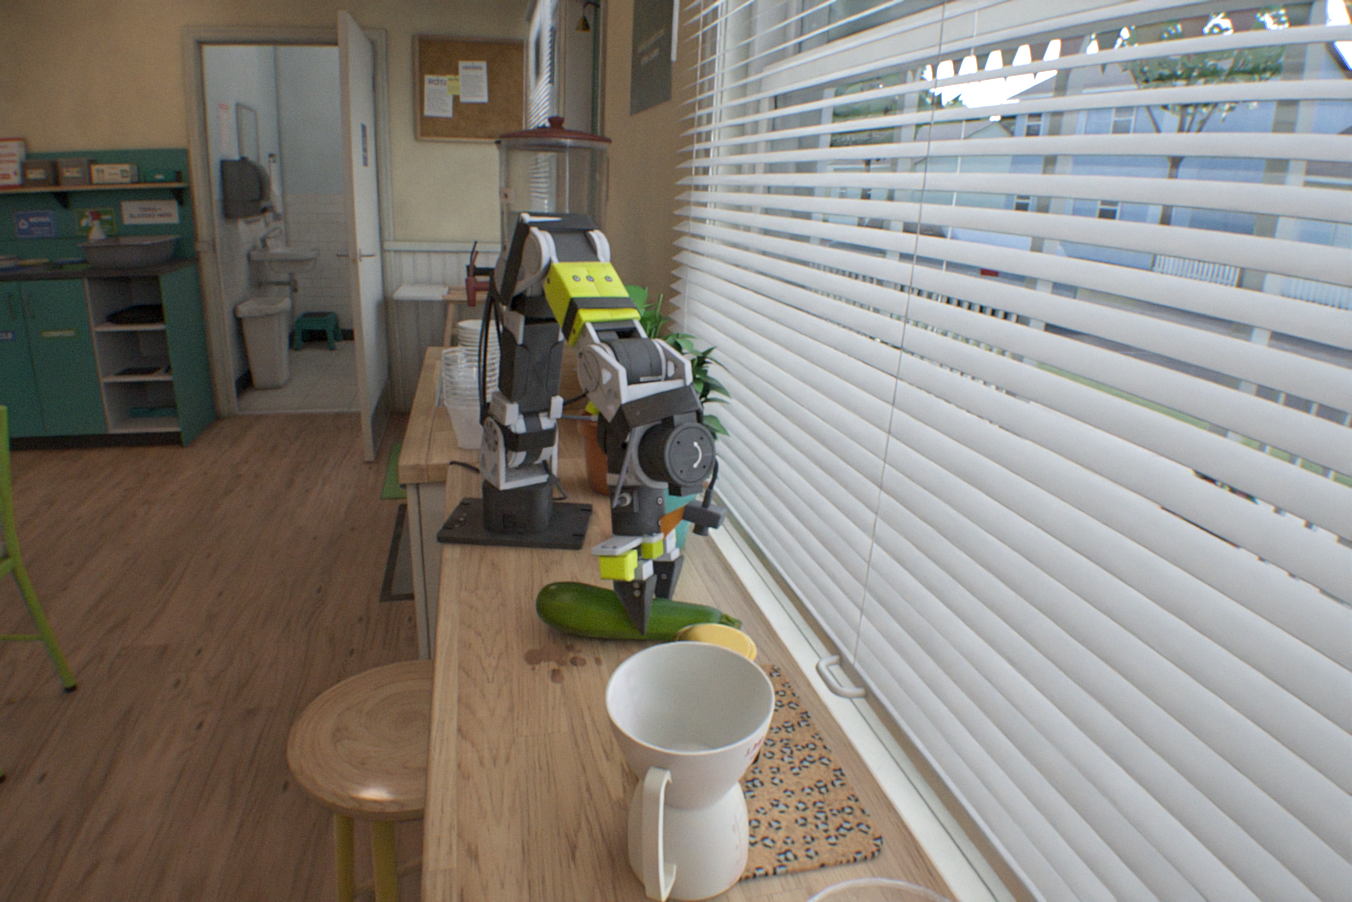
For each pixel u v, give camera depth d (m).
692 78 1.290
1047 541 0.449
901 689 0.611
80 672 2.094
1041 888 0.434
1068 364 0.412
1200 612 0.337
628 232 1.869
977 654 0.505
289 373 5.484
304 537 3.016
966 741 0.522
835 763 0.606
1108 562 0.388
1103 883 0.384
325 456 3.895
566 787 0.573
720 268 1.023
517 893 0.481
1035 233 0.429
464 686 0.682
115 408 3.862
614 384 0.684
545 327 0.867
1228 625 0.324
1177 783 0.353
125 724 1.910
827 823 0.546
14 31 3.500
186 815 1.646
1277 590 0.304
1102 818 0.395
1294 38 0.269
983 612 0.506
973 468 0.509
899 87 0.583
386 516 3.243
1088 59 0.386
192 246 4.067
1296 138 0.286
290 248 5.590
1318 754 0.275
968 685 0.512
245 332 4.898
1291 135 0.290
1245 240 0.315
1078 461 0.404
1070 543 0.412
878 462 0.641
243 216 4.671
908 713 0.589
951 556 0.537
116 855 1.514
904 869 0.511
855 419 0.680
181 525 3.052
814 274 0.748
